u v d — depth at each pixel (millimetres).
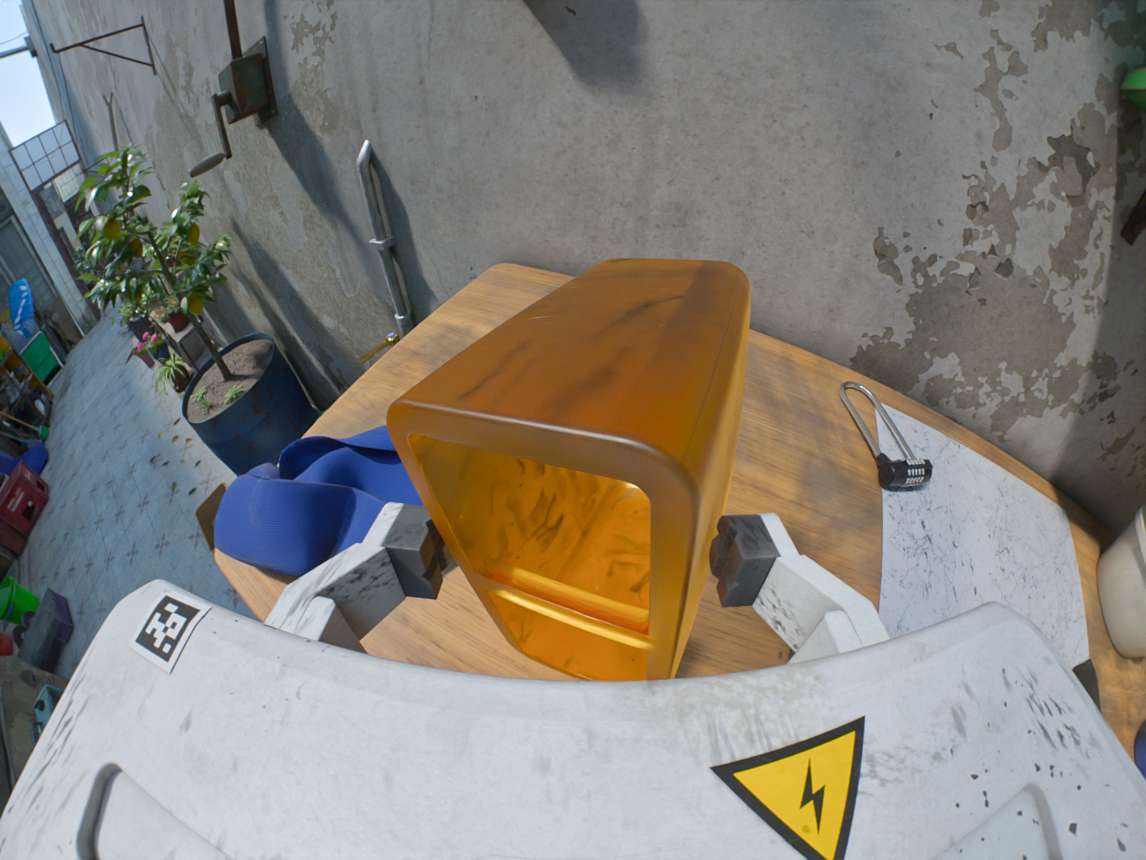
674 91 270
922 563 236
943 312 282
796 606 71
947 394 337
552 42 265
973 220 198
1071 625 147
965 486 281
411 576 81
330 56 317
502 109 347
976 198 182
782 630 75
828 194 278
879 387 372
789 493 286
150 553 969
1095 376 163
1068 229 118
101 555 883
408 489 263
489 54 292
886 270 296
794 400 352
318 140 456
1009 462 301
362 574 71
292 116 423
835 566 245
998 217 176
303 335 1035
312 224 629
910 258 271
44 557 717
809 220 307
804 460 306
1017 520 247
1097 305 127
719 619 227
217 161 390
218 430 929
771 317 410
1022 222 158
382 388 355
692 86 259
